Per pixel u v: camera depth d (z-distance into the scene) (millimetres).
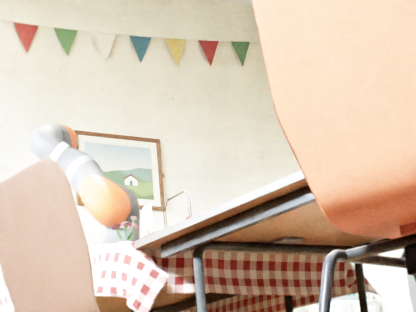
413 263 1223
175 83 6525
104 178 3746
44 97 5935
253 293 2817
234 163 6610
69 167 3830
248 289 2813
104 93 6188
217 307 3617
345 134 1143
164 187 6239
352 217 1177
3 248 2179
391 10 1090
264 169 6741
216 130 6605
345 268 3047
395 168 1103
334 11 1139
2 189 2144
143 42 6445
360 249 1282
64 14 6187
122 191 3718
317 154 1171
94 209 3672
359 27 1119
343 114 1142
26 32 5954
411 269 1224
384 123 1107
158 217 6150
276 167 6806
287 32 1186
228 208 2279
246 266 2835
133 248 2636
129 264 2613
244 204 2252
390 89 1099
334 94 1148
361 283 2822
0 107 5748
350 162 1141
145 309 2562
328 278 1253
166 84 6481
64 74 6062
